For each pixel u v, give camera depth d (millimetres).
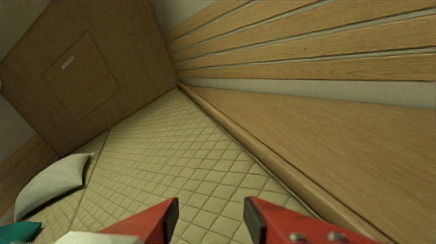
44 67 1383
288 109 546
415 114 347
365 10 344
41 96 1524
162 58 1279
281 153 453
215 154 576
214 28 728
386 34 337
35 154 1695
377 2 326
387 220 270
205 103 816
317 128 445
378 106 398
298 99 552
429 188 269
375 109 397
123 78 1382
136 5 1119
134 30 1196
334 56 431
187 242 420
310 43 455
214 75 902
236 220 391
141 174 744
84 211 800
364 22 359
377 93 398
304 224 52
